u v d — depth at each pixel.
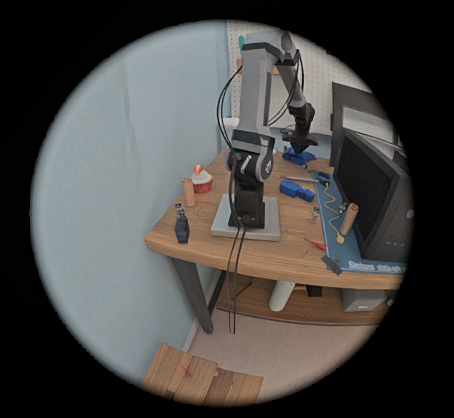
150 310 0.499
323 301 0.803
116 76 0.246
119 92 0.272
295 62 0.285
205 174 0.520
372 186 0.299
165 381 0.356
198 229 0.420
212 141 0.806
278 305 0.767
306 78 0.582
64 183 0.214
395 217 0.226
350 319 0.677
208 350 0.826
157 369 0.387
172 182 0.551
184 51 0.421
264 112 0.292
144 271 0.465
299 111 0.464
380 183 0.260
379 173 0.263
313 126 0.707
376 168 0.275
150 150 0.421
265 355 0.778
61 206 0.214
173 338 0.670
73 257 0.243
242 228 0.388
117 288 0.361
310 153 0.757
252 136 0.310
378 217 0.259
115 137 0.303
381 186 0.255
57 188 0.202
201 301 0.642
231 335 0.899
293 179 0.591
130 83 0.289
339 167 0.531
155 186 0.471
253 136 0.309
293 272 0.314
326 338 0.787
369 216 0.300
